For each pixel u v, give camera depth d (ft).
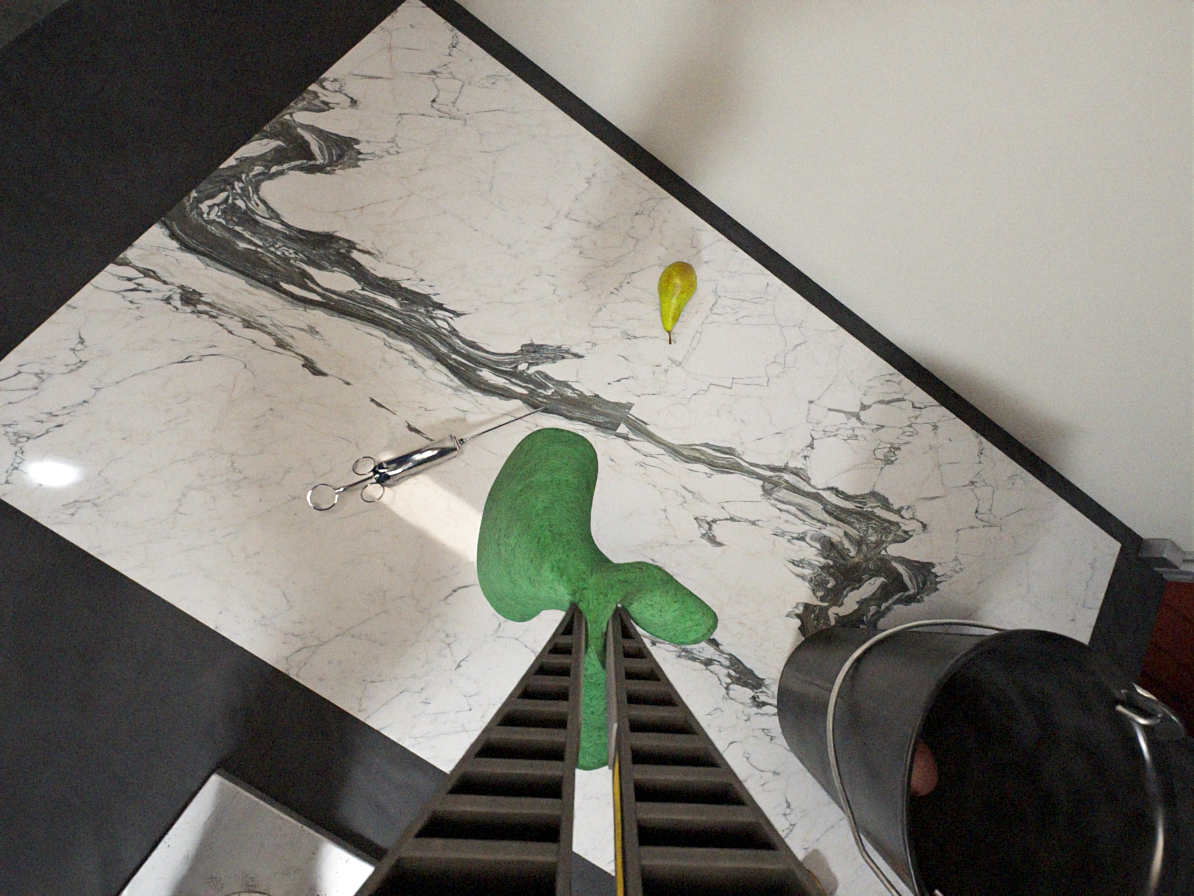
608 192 2.330
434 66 2.239
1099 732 1.564
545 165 2.281
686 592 0.597
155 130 1.949
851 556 2.308
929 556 2.399
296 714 1.748
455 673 1.870
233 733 1.700
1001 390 2.421
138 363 1.803
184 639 1.712
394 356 2.003
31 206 1.816
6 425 1.690
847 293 2.458
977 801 1.823
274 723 1.730
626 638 0.469
